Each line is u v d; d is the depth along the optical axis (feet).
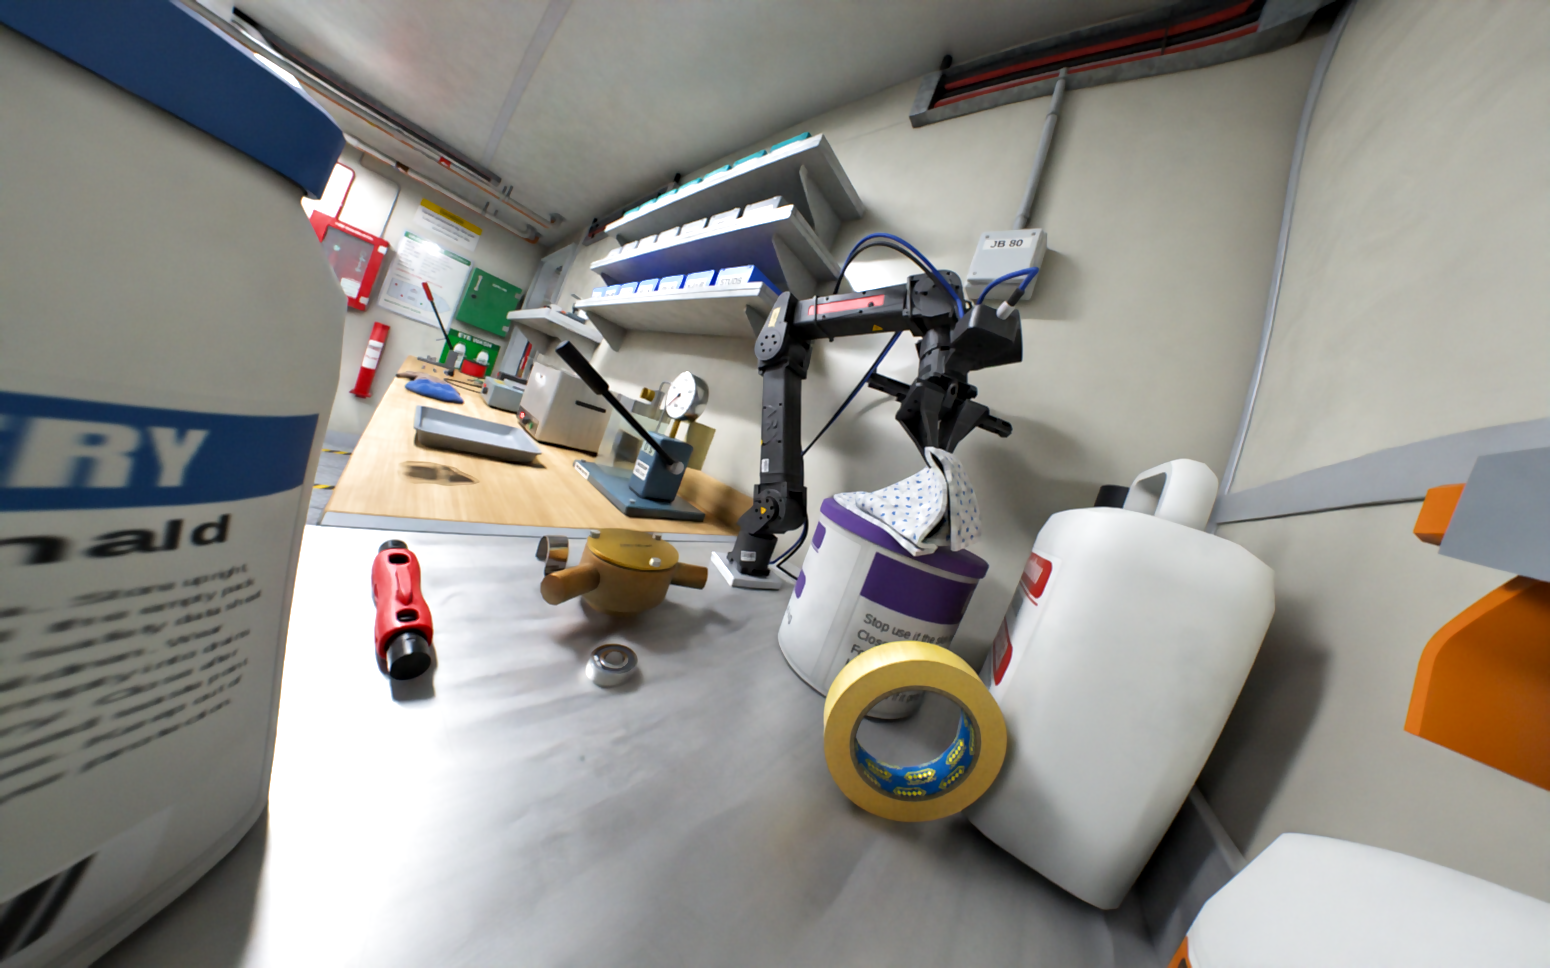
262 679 0.271
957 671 0.644
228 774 0.254
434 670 0.603
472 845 0.382
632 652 0.842
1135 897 0.579
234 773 0.259
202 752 0.232
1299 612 0.583
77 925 0.216
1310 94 1.052
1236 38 1.169
